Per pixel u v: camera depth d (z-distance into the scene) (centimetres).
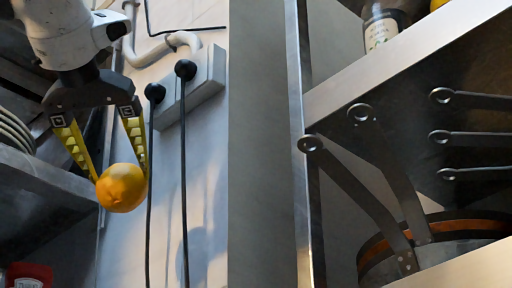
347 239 139.2
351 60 169.1
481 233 95.8
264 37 147.8
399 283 93.0
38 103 182.6
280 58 148.8
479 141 89.8
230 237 117.3
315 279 104.5
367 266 103.3
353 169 150.7
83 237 151.6
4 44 170.6
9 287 137.6
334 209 140.2
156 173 140.0
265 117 137.0
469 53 109.7
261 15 150.4
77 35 97.7
